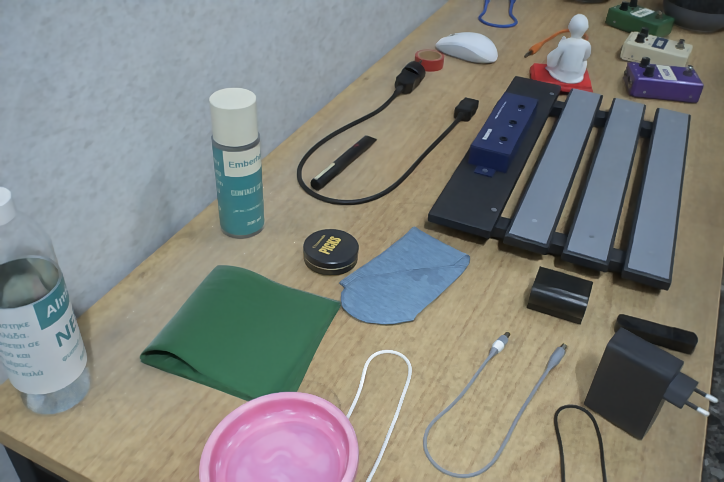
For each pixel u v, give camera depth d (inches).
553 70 44.19
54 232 25.22
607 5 58.36
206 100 31.41
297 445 22.08
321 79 41.54
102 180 26.73
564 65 43.11
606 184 33.54
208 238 31.15
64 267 26.26
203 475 20.53
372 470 21.97
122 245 29.09
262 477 21.27
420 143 38.61
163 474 21.72
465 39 47.13
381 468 22.26
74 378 22.78
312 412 22.57
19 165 22.79
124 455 22.19
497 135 34.75
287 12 35.51
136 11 25.55
